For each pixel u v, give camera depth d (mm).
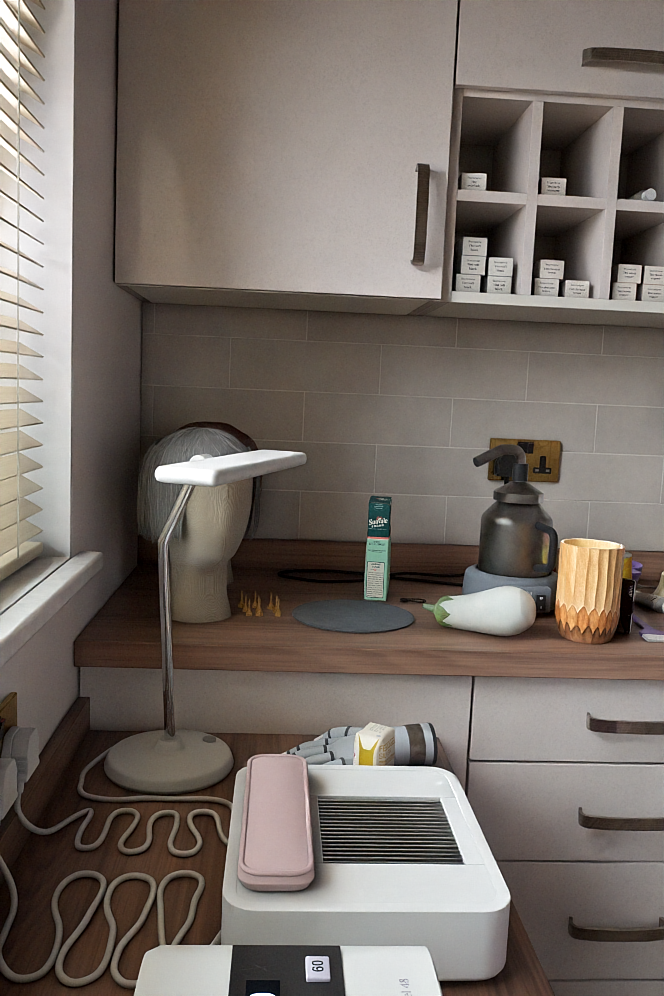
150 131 1355
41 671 1042
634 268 1458
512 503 1463
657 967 1343
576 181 1579
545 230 1630
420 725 1130
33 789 951
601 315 1542
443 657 1229
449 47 1364
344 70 1359
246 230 1382
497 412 1736
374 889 741
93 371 1270
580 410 1745
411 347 1711
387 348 1708
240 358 1695
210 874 884
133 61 1340
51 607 944
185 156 1362
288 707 1256
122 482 1540
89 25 1162
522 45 1370
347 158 1376
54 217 1111
